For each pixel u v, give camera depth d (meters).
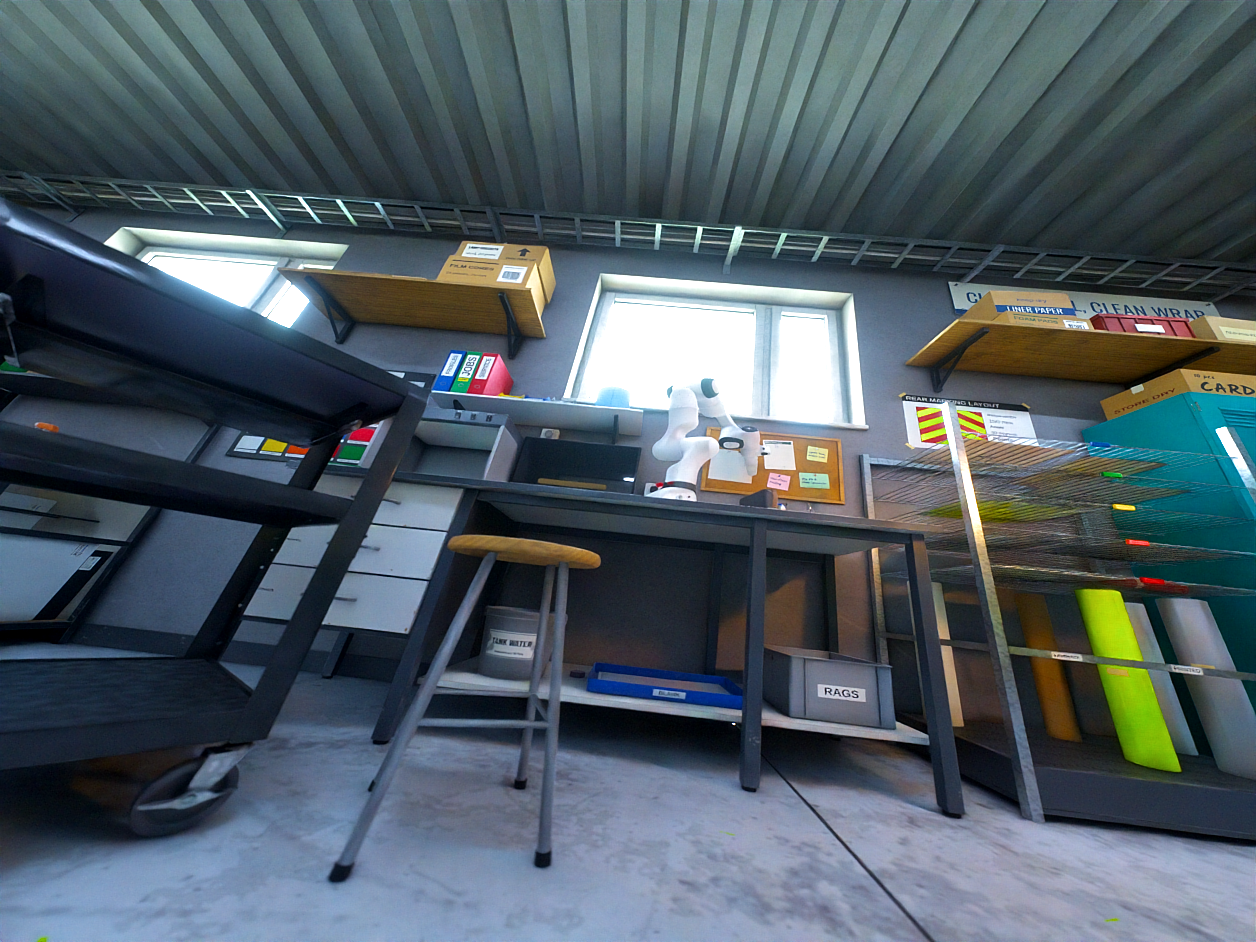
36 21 2.250
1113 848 0.917
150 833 0.608
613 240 2.904
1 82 2.536
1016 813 1.050
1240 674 1.158
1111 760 1.221
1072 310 2.181
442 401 2.045
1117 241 2.791
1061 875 0.783
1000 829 0.949
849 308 2.693
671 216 2.903
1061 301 2.213
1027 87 2.030
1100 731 1.619
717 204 2.781
